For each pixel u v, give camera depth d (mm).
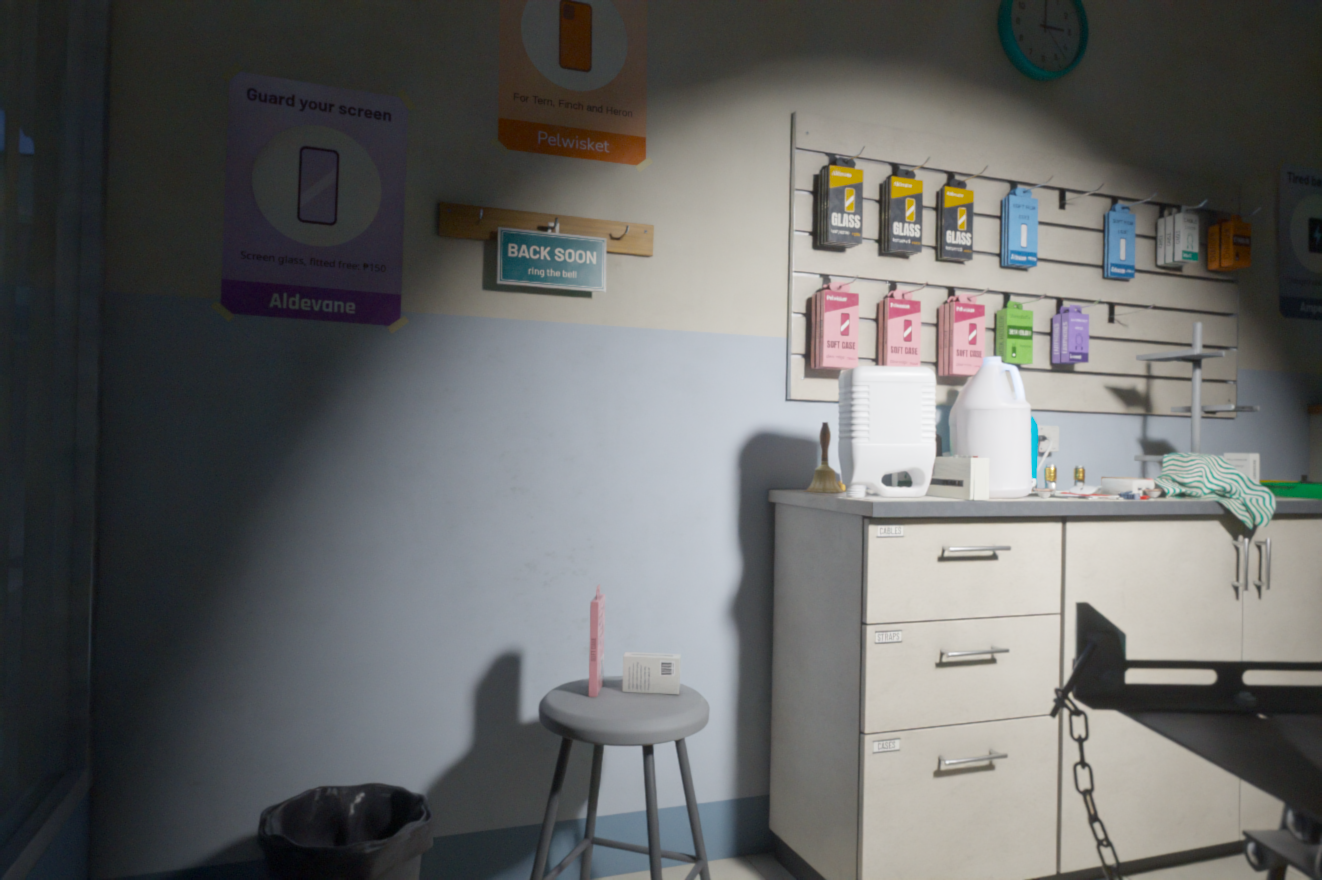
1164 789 2012
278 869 1422
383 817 1658
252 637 1753
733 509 2108
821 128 2168
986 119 2360
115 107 1673
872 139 2217
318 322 1795
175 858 1707
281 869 1421
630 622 2021
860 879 1748
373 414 1831
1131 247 2465
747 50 2121
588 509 1987
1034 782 1886
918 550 1787
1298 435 2766
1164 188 2550
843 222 2110
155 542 1696
